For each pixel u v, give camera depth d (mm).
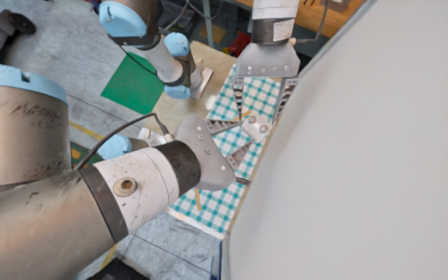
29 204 64
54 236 64
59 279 67
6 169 103
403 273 103
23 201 65
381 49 229
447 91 126
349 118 227
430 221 102
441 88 131
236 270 371
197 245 1257
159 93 1459
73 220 69
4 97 110
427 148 122
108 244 82
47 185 74
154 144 580
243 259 361
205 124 196
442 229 96
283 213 284
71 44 1538
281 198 318
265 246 292
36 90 125
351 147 198
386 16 254
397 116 157
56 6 1607
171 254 1244
